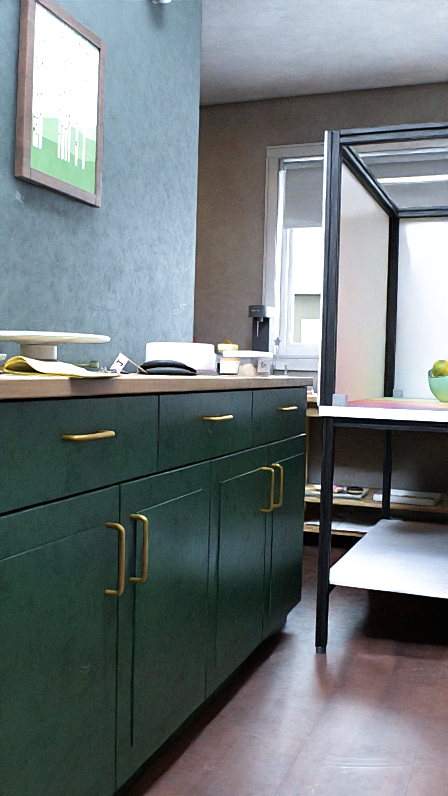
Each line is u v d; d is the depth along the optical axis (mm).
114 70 2164
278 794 1546
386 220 3283
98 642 1305
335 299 2296
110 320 2206
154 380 1450
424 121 4002
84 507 1255
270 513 2236
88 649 1274
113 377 1272
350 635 2520
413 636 2521
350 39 3488
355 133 2258
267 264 4323
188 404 1641
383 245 3236
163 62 2457
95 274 2117
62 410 1182
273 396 2218
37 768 1141
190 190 2701
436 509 3508
